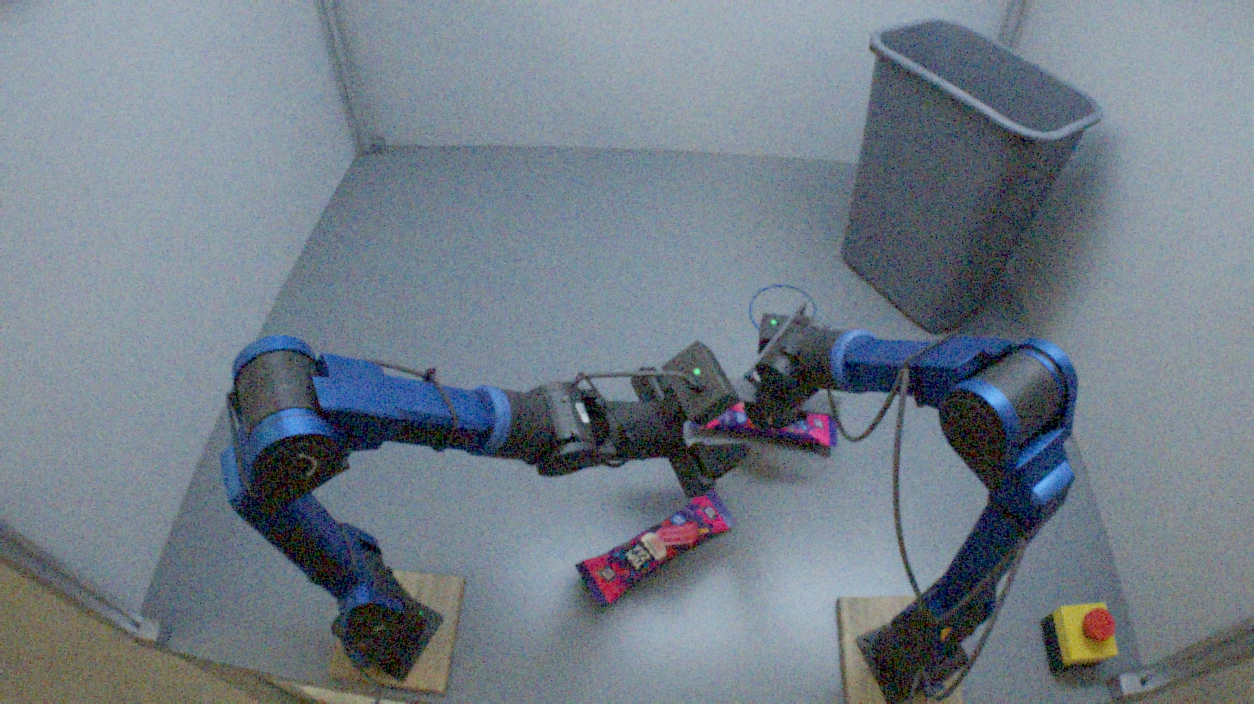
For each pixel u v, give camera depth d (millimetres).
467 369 986
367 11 1139
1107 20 796
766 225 1202
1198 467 634
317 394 411
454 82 1254
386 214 1222
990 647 714
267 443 378
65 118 576
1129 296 786
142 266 736
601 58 1204
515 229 1191
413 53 1207
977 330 1042
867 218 1031
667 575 786
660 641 734
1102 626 644
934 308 993
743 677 706
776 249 1160
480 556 799
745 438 911
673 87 1242
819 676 704
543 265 1130
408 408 464
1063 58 924
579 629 743
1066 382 431
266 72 973
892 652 659
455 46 1195
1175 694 1286
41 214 560
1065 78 924
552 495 855
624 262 1135
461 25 1161
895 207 965
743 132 1307
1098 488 831
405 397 471
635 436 630
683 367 642
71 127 587
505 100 1282
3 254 516
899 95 853
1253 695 1266
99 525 661
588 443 586
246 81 921
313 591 760
